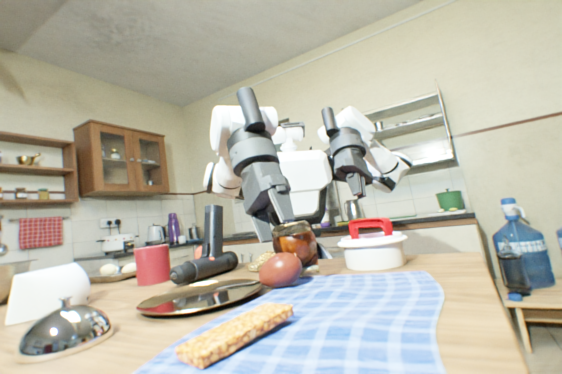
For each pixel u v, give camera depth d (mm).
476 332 246
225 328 285
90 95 2863
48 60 2564
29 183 2314
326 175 1055
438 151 2320
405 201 2432
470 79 2232
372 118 2487
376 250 546
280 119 3090
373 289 412
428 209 2343
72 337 320
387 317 299
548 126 1993
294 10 2337
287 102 3053
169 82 3197
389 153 863
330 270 597
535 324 1916
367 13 2485
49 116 2526
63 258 2402
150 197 3193
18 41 2288
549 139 1988
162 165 3046
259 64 3067
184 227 3501
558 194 1956
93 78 2922
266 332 304
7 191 2191
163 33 2409
